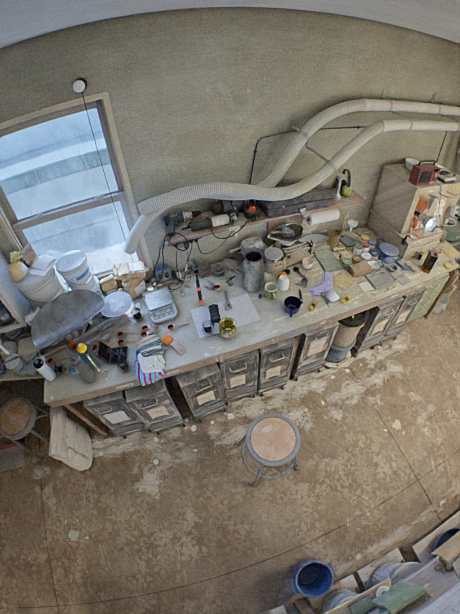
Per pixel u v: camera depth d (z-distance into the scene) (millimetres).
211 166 1830
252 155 1868
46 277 1661
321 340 2157
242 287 2231
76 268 1749
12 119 1189
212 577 1562
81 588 1427
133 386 1803
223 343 1898
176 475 2101
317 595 1248
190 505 1938
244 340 1909
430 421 2260
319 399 2516
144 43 1193
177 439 2311
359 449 2174
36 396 2244
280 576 1551
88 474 2070
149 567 1597
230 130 1697
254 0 949
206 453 2227
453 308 3135
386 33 1457
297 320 2003
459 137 2308
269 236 2282
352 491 1945
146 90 1371
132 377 1737
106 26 1069
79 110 1365
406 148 2221
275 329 1959
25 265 1670
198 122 1598
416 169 1953
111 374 1750
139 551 1677
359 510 1835
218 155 1791
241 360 2014
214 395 2173
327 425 2345
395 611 669
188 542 1741
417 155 2316
